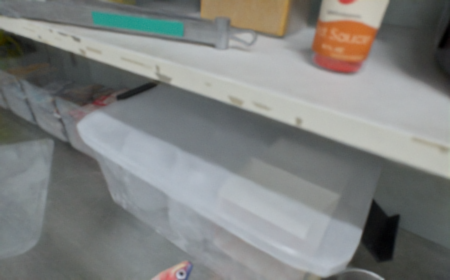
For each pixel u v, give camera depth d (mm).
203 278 403
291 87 193
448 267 438
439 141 144
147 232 463
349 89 196
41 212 485
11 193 517
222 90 205
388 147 158
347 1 188
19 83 799
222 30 247
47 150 630
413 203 549
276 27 295
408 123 159
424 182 518
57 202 505
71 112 597
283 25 290
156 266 414
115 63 259
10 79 765
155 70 234
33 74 809
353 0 186
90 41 264
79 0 345
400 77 224
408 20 416
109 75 903
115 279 394
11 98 786
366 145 165
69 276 394
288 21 295
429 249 463
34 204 499
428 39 349
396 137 153
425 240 478
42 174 564
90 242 441
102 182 555
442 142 144
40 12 302
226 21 244
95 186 544
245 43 250
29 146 639
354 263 435
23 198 509
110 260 418
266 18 296
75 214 485
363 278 310
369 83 208
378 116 164
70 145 650
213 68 216
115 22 276
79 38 271
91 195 524
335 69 217
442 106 181
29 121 728
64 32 282
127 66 251
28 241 437
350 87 199
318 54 223
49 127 678
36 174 563
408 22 417
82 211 492
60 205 500
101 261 416
